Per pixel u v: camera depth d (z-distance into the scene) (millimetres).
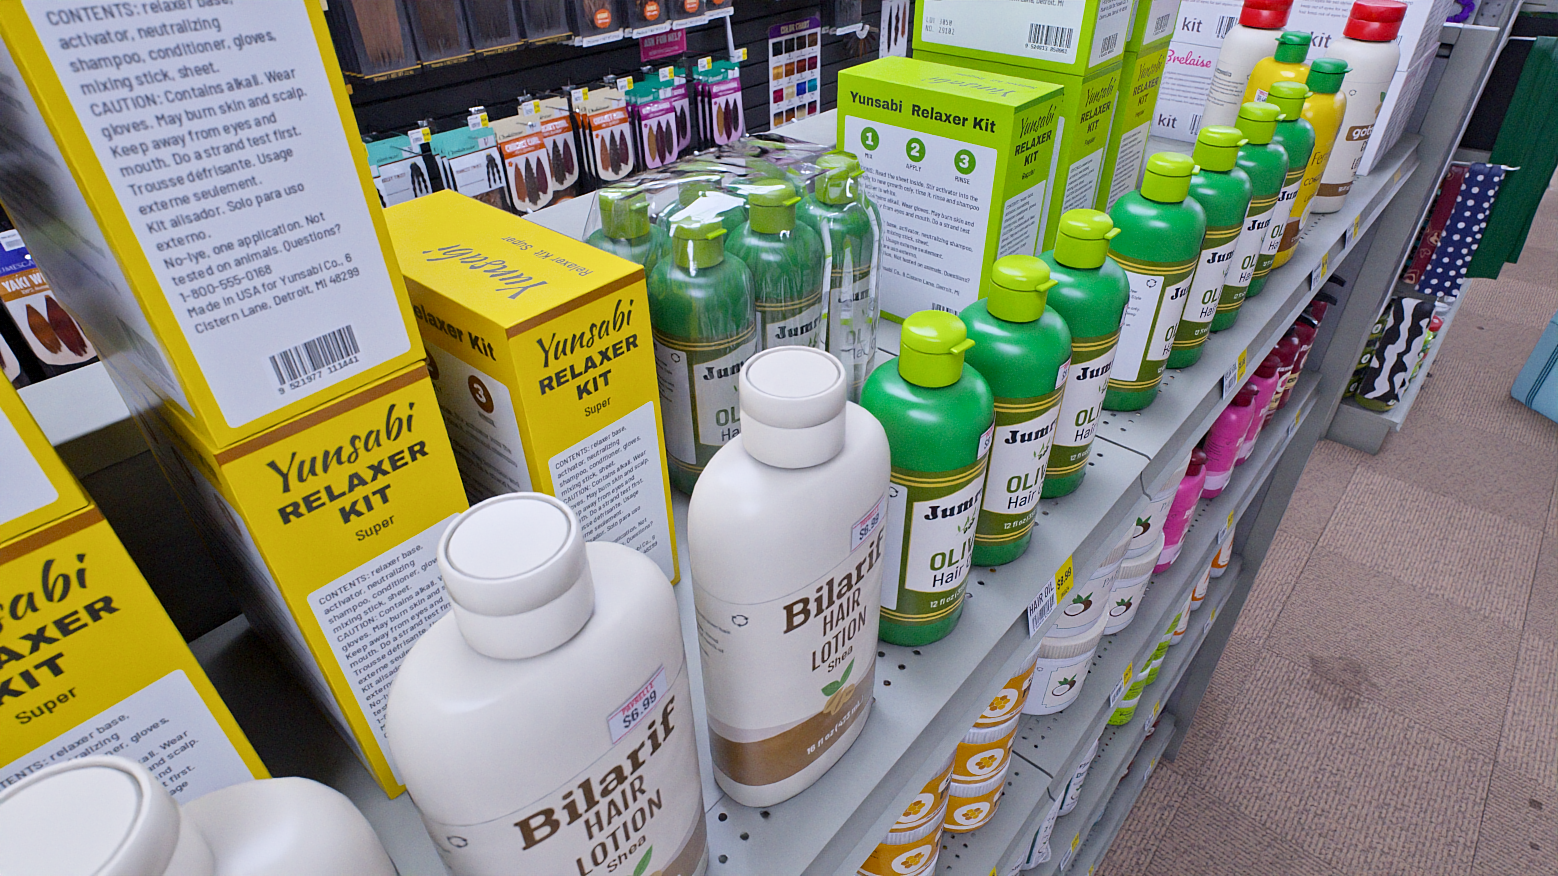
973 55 663
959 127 589
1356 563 2427
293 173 243
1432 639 2202
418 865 343
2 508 220
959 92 584
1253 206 628
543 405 346
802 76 3342
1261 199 625
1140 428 585
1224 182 566
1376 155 987
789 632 300
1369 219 960
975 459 368
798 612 297
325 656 312
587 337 350
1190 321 620
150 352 254
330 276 262
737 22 2999
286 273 252
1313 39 964
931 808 570
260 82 228
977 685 441
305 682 383
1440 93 1085
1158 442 572
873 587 335
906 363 357
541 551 210
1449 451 2850
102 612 248
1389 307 2668
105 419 377
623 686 235
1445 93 1082
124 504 395
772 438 272
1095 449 566
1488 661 2143
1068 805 1145
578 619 220
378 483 301
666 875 299
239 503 267
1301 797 1850
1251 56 868
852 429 299
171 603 429
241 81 225
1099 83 641
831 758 370
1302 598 2320
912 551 390
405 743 211
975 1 643
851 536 300
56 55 195
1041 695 805
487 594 201
